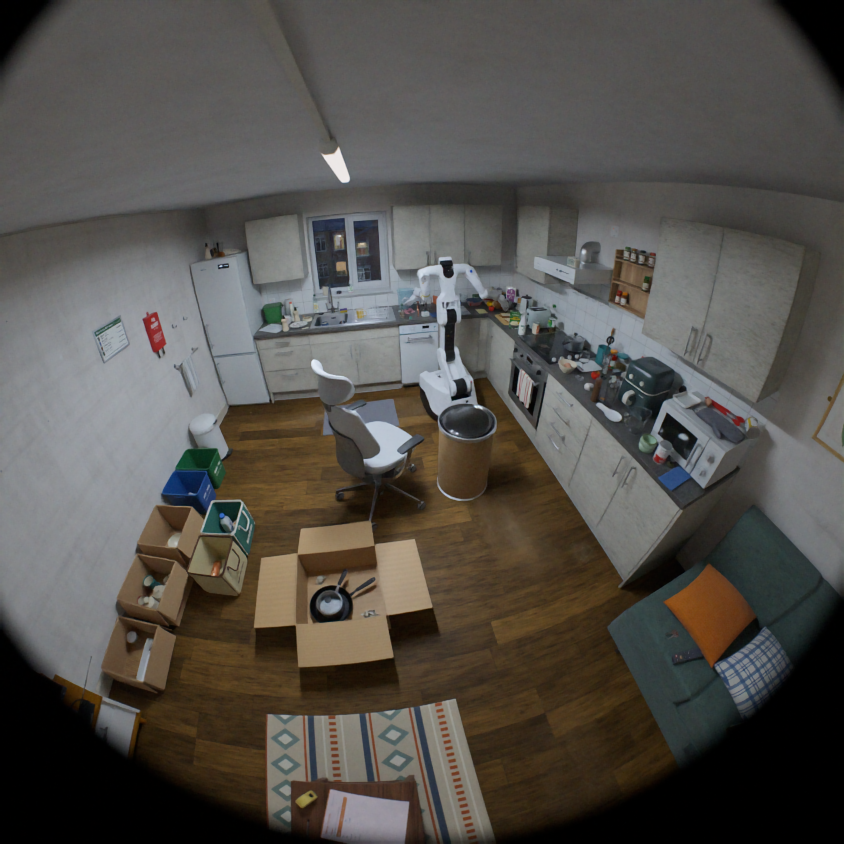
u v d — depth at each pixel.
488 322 3.552
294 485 2.396
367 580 1.588
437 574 1.694
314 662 1.023
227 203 2.949
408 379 3.676
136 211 1.719
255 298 3.325
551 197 2.829
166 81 0.327
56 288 1.083
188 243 2.682
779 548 0.670
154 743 0.474
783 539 0.691
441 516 2.124
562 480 2.271
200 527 1.744
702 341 1.166
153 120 0.454
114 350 1.602
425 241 3.306
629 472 1.407
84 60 0.174
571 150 1.133
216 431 2.531
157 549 1.411
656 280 1.436
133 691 0.684
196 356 2.801
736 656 0.517
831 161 0.287
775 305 0.756
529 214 2.755
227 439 2.890
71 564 0.842
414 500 2.161
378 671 1.130
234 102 0.507
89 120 0.323
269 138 0.858
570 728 0.730
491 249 3.456
